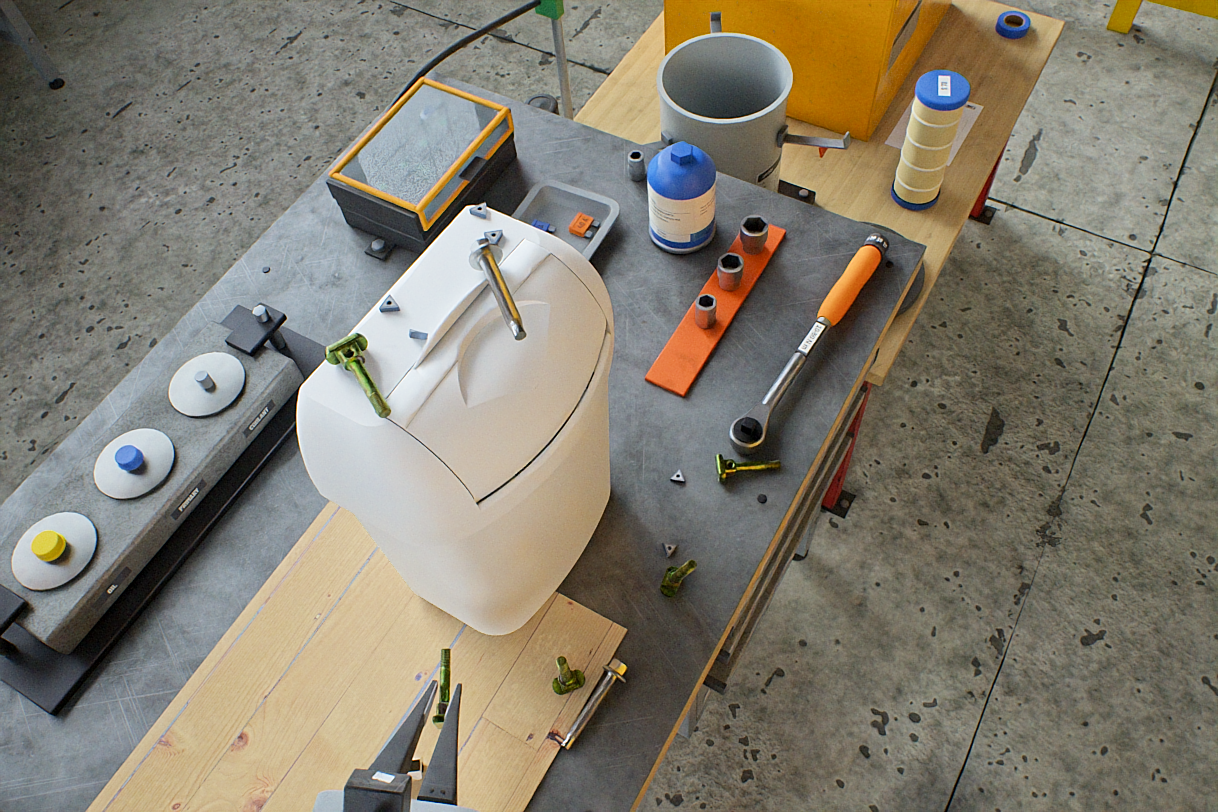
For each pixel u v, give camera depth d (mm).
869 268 1157
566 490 853
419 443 681
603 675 944
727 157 1456
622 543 1016
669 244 1207
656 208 1168
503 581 860
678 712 921
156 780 914
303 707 942
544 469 753
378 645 970
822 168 1779
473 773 900
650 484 1050
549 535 876
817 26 1667
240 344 1103
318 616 990
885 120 1834
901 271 1183
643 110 1890
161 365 1176
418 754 912
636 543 1015
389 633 976
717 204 1259
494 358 716
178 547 1032
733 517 1024
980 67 1896
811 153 1801
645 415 1097
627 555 1008
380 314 729
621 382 1122
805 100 1803
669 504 1036
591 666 946
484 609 889
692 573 994
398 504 696
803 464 1052
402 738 805
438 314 726
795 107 1828
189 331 1202
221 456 1055
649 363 1134
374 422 680
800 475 1045
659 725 915
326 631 981
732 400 1100
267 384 1084
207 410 1064
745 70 1541
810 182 1762
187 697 954
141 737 939
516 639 965
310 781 905
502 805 883
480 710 930
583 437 833
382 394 692
